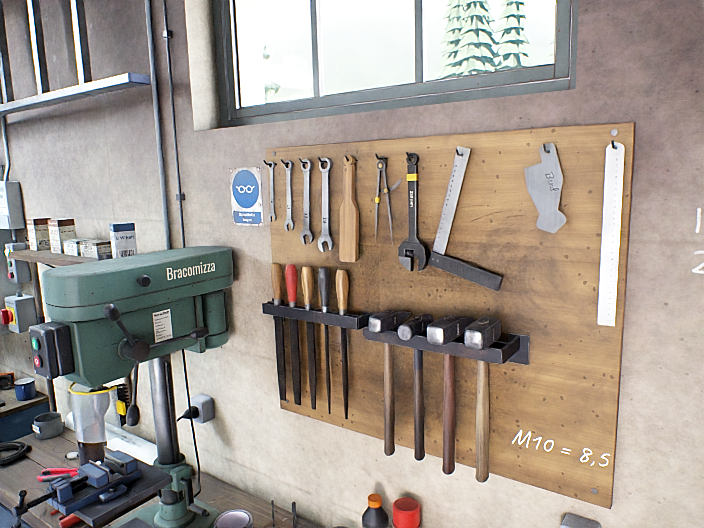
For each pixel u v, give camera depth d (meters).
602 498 1.006
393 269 1.199
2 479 1.748
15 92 2.138
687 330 0.896
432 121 1.107
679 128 0.858
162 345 1.324
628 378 0.963
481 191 1.051
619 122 0.907
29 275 2.307
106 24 1.710
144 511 1.502
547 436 1.050
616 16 0.885
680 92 0.850
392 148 1.152
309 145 1.283
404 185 1.149
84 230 1.988
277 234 1.390
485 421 1.023
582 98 0.935
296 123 1.318
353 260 1.199
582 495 1.028
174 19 1.518
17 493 1.666
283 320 1.419
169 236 1.674
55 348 1.135
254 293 1.502
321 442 1.441
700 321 0.883
